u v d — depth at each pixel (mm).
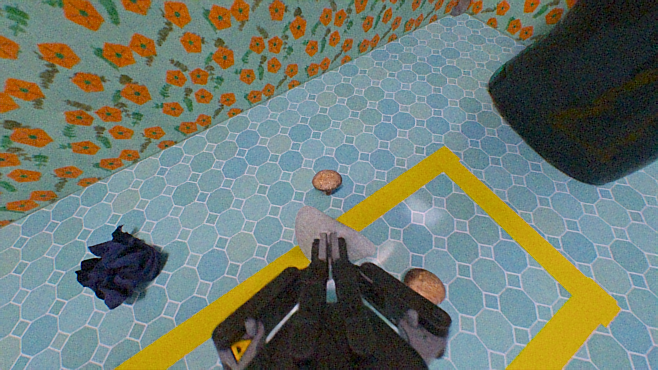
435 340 104
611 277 282
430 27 538
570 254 296
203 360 259
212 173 373
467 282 285
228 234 325
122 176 377
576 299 272
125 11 242
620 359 245
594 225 312
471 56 484
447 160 368
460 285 284
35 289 300
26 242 331
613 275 283
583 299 272
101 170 362
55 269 311
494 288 281
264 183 361
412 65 478
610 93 267
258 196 351
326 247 167
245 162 381
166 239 325
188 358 260
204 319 277
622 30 241
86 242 327
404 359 91
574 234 307
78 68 255
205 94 364
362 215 331
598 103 279
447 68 469
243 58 354
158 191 362
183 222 336
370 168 367
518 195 336
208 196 354
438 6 514
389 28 481
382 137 394
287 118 422
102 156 346
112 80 281
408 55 493
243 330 110
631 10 232
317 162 376
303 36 382
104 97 290
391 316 128
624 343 251
